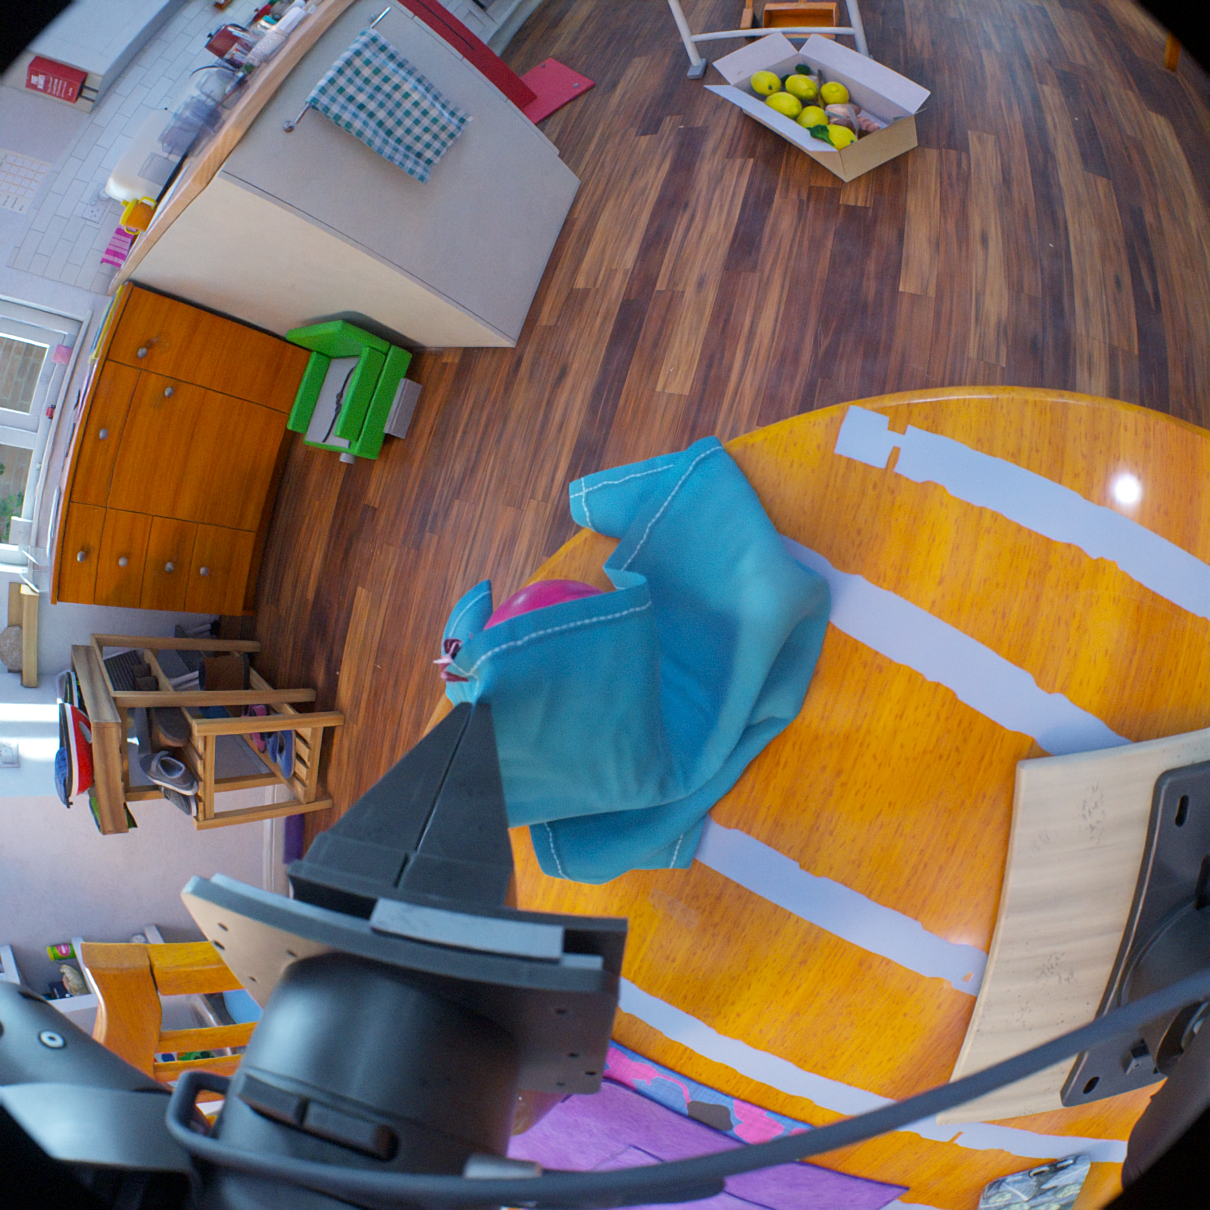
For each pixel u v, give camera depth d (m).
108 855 1.020
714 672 0.237
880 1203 0.143
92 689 0.947
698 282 1.076
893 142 0.813
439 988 0.088
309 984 0.081
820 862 0.214
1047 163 0.667
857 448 0.222
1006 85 0.678
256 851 1.548
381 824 0.130
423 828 0.132
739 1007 0.220
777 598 0.204
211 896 0.087
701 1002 0.229
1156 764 0.133
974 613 0.193
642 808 0.244
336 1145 0.051
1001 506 0.189
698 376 1.063
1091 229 0.637
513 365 1.297
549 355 1.246
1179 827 0.115
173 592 1.488
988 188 0.754
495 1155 0.064
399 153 0.768
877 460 0.217
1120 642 0.158
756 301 1.012
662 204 1.135
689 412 1.067
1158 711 0.144
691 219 1.095
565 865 0.237
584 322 1.207
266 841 1.574
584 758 0.214
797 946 0.212
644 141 1.178
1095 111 0.551
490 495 1.290
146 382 1.198
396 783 0.146
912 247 0.852
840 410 0.228
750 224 1.024
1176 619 0.142
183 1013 0.974
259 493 1.702
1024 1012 0.141
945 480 0.202
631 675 0.205
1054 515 0.177
